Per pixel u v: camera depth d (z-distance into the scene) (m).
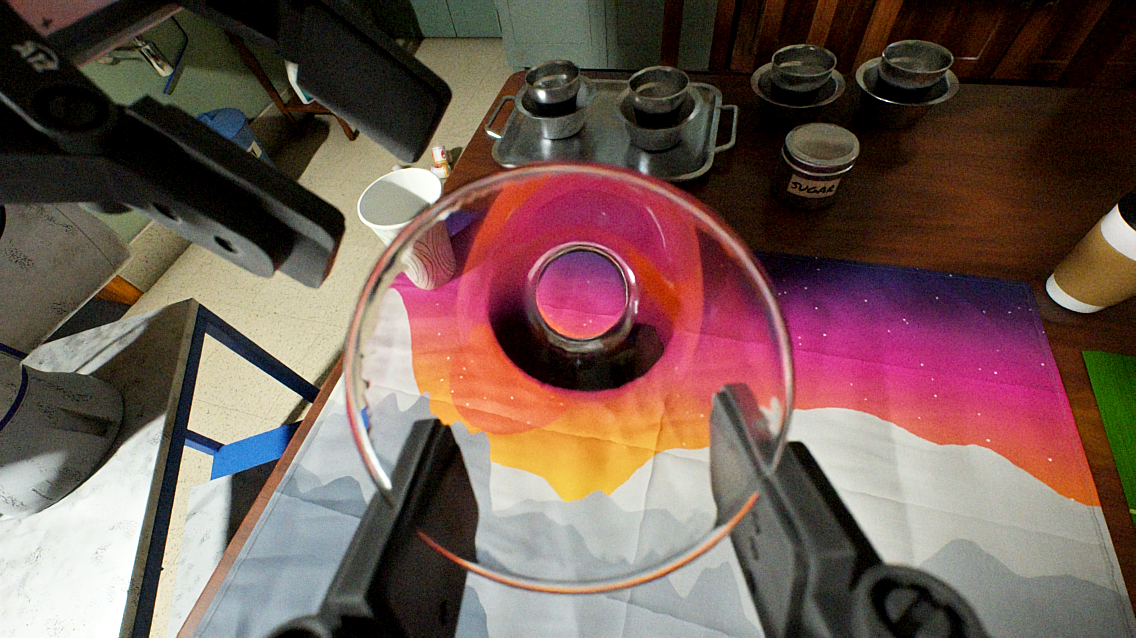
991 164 0.493
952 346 0.383
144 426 0.618
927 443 0.343
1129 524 0.300
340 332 1.440
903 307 0.409
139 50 1.332
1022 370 0.364
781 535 0.061
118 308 1.624
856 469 0.339
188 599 0.820
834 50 1.688
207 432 1.296
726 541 0.324
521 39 1.907
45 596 0.508
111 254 0.571
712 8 1.626
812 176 0.452
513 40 1.917
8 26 0.075
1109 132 0.499
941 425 0.349
